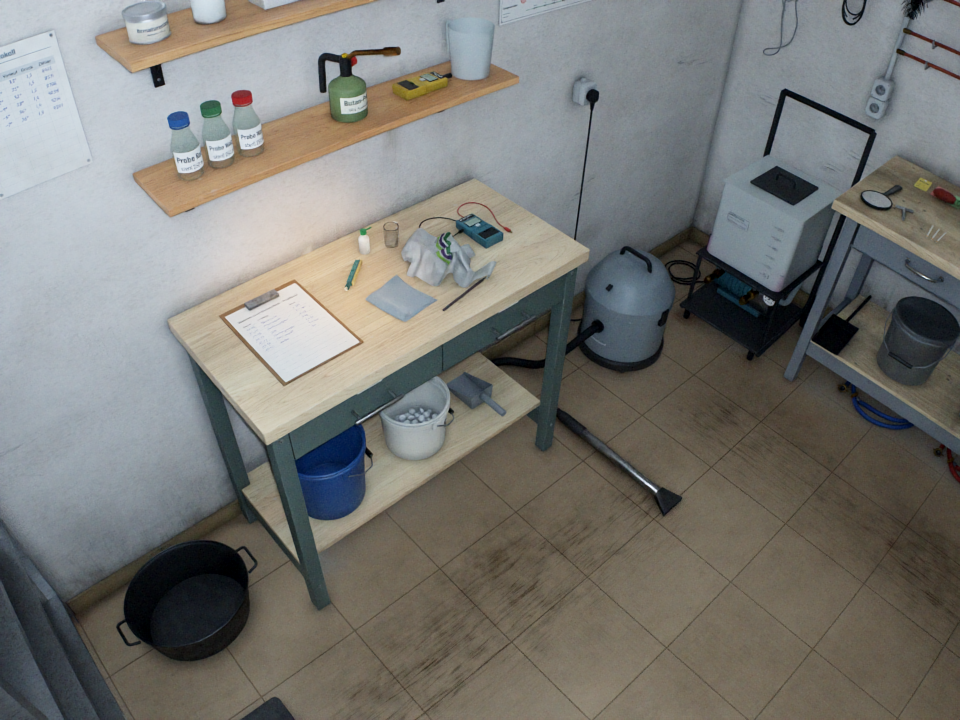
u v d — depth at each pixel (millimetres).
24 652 1213
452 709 2076
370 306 1954
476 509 2569
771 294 2899
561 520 2546
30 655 1211
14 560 1731
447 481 2649
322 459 2429
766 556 2454
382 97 1889
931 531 2522
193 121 1654
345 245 2137
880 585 2370
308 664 2156
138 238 1720
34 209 1503
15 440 1765
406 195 2254
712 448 2783
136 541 2257
